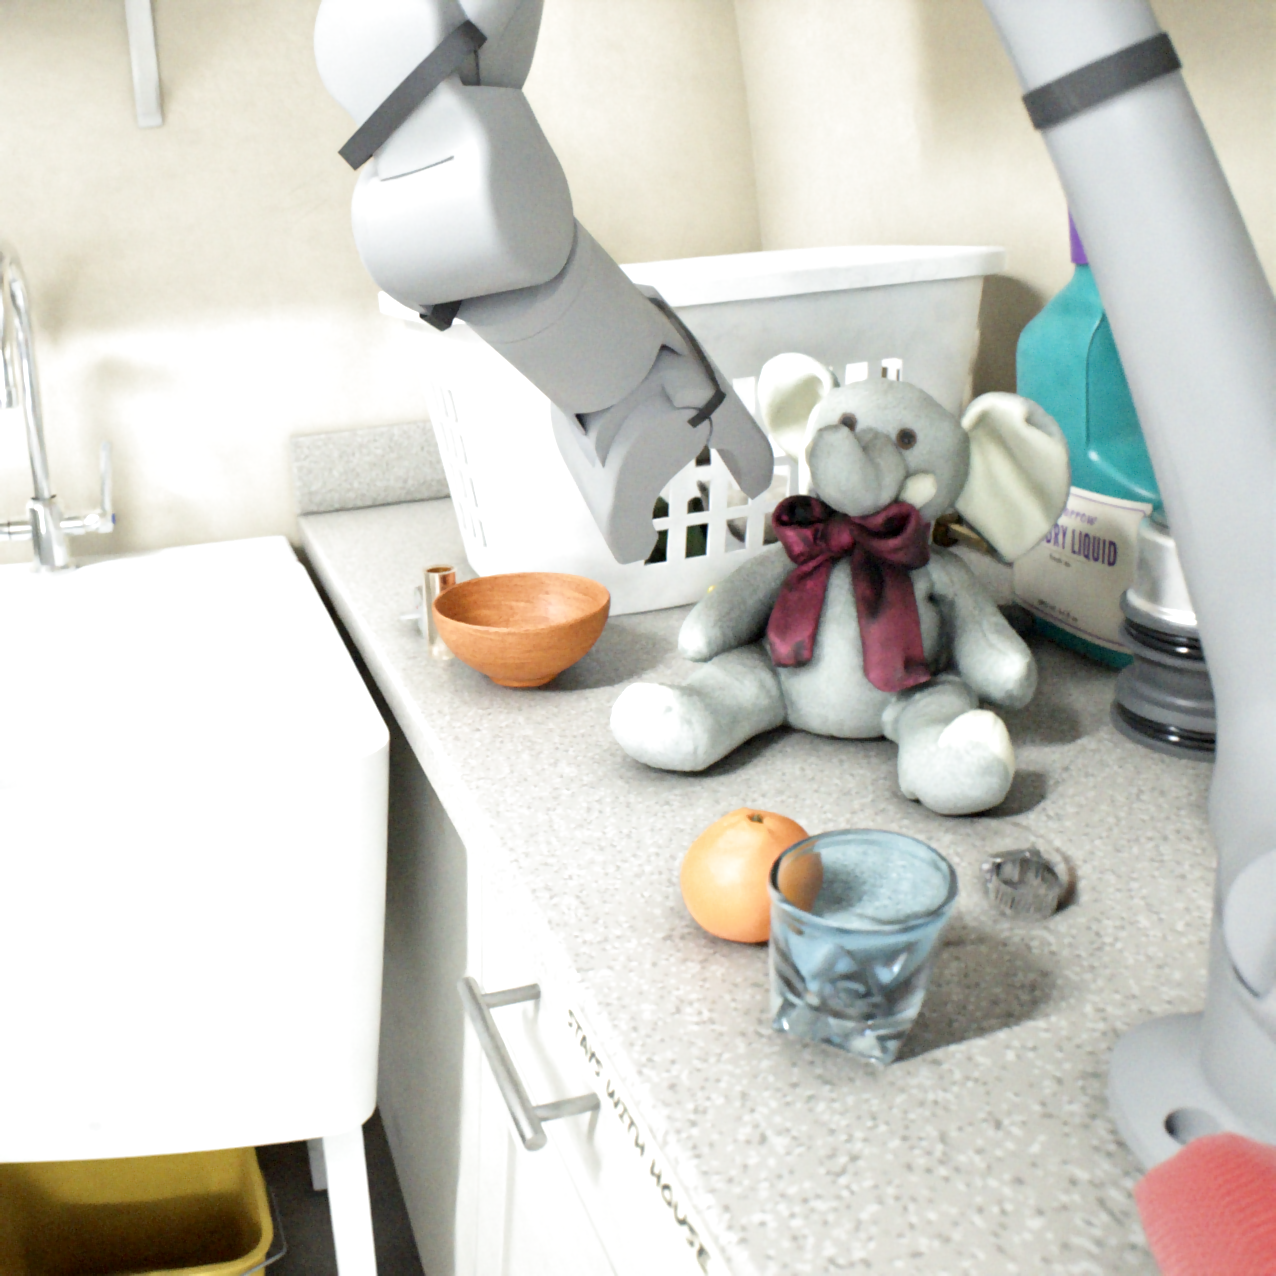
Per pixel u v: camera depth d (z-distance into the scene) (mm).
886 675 498
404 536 1118
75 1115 715
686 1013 355
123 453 1268
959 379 765
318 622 976
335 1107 720
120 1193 1086
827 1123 280
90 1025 702
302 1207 1177
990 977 323
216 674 1158
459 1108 768
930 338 746
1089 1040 282
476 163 396
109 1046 705
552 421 572
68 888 684
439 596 747
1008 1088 273
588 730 619
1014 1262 222
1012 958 329
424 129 410
